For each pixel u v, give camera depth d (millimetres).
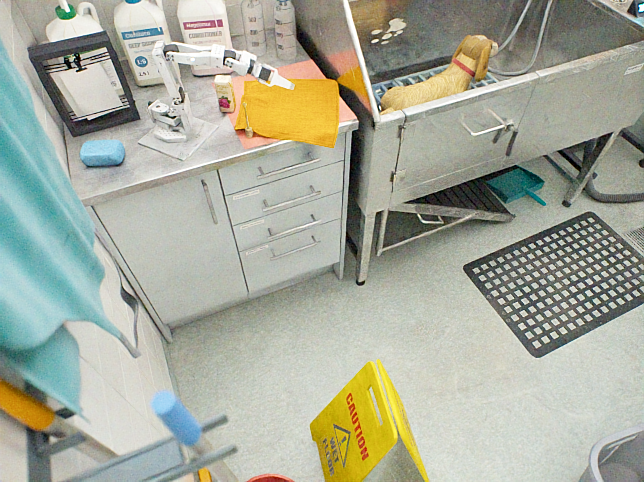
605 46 1746
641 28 1603
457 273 2067
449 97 1346
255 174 1360
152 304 1623
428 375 1777
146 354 1396
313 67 1482
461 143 1508
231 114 1331
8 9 1174
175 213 1345
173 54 1057
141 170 1192
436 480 1554
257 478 1333
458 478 1557
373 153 1369
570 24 1854
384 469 1574
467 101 1359
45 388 485
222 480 696
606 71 1542
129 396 1052
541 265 2086
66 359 558
